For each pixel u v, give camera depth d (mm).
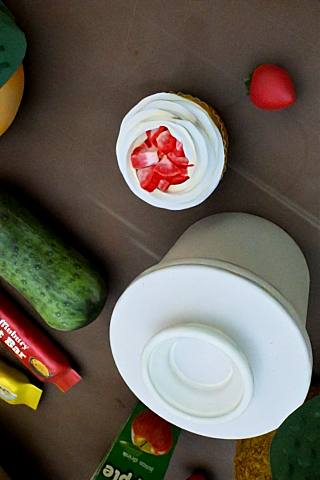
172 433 357
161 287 216
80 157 312
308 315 298
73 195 327
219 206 290
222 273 201
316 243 277
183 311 217
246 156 271
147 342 214
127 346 239
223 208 290
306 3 229
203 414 222
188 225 303
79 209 330
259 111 258
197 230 271
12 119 290
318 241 276
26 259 306
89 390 405
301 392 211
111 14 266
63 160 318
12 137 326
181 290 213
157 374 225
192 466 396
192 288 210
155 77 272
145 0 256
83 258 327
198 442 382
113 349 244
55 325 314
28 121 316
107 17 268
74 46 282
